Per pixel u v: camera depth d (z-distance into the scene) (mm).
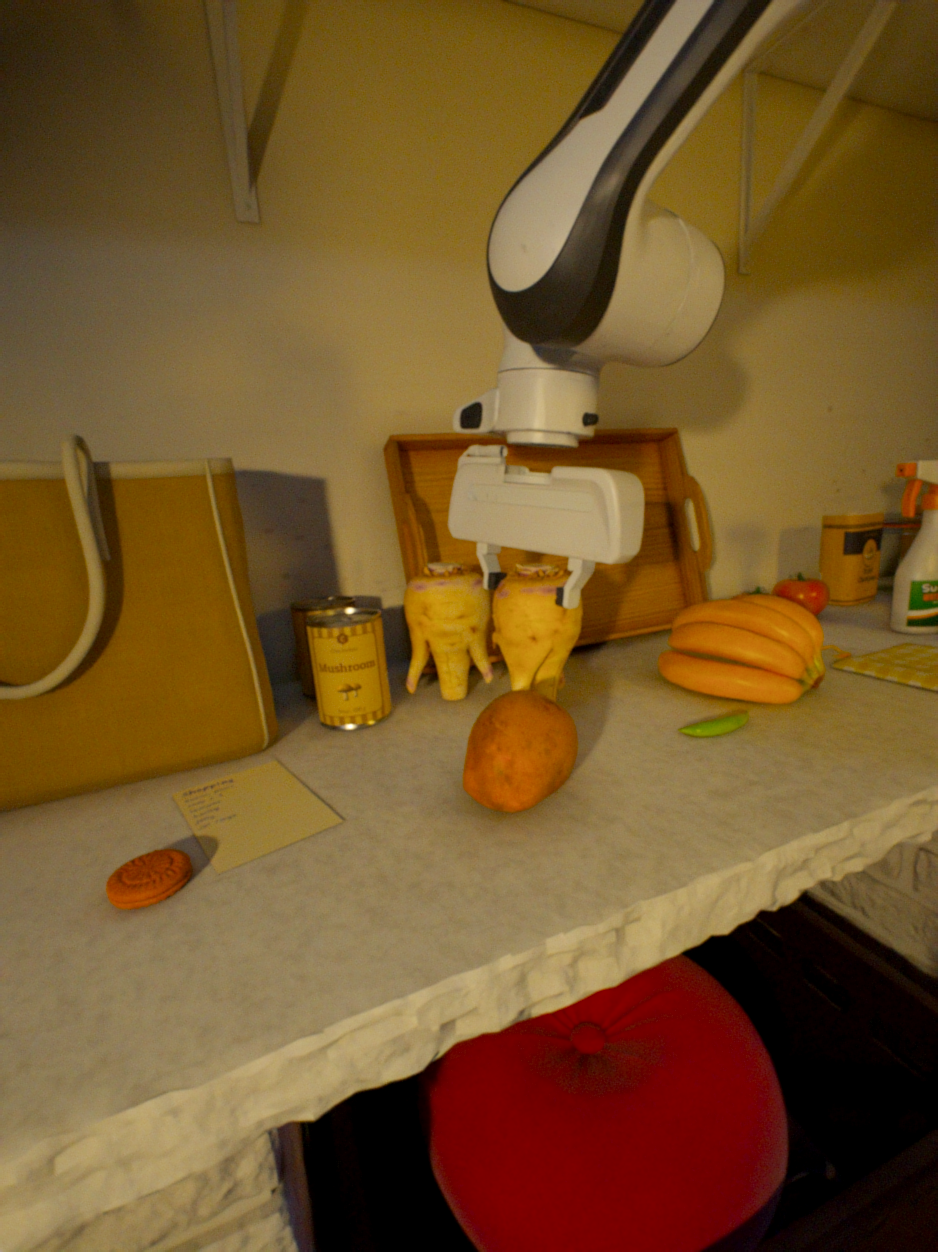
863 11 762
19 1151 211
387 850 376
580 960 309
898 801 394
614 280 341
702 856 348
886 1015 620
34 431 608
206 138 618
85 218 592
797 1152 567
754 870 344
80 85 571
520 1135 473
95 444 631
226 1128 240
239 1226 290
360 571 772
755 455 1005
